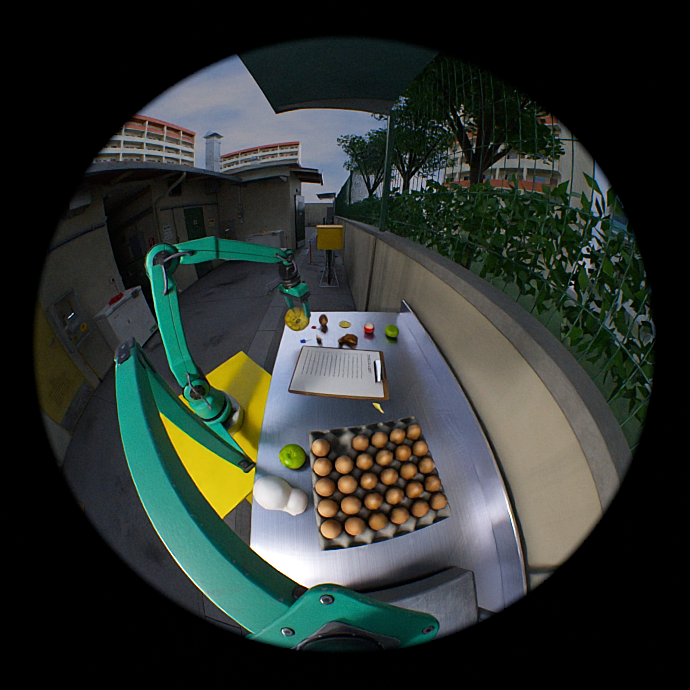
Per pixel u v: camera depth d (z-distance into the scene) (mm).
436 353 615
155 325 2014
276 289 3176
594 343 218
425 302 762
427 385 590
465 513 261
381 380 583
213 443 253
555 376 196
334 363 649
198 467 389
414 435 404
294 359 659
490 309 385
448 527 243
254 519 256
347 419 489
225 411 475
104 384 1100
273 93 391
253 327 2237
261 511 275
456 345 559
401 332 822
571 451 124
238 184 3278
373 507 272
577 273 306
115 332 1194
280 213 4539
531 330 286
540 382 239
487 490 280
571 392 154
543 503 132
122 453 670
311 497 320
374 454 382
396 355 702
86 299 800
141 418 64
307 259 4879
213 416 443
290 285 542
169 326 274
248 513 738
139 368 101
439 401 537
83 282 684
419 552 206
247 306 2670
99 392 981
